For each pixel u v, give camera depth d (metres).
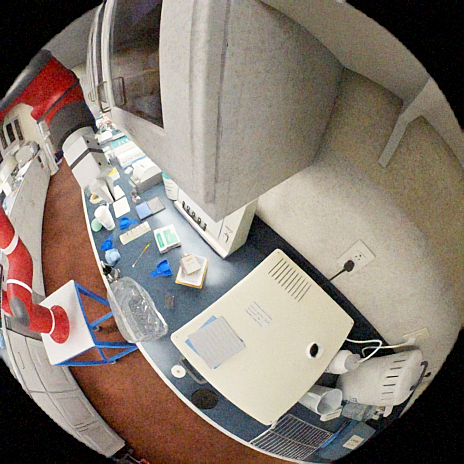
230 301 0.423
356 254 0.349
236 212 0.530
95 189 0.196
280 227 0.558
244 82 0.098
